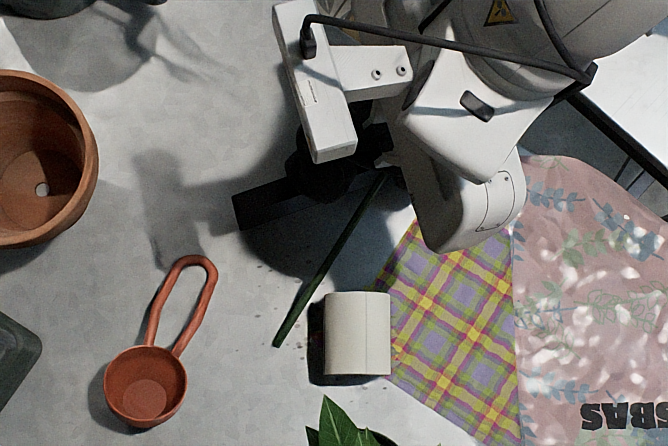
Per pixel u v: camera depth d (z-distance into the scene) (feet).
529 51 1.645
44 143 2.537
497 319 2.571
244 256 2.567
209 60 2.654
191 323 2.453
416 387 2.529
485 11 1.666
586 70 1.773
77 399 2.480
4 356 2.367
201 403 2.496
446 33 1.730
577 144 5.626
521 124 1.758
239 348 2.525
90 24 2.653
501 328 2.568
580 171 2.667
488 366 2.549
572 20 1.529
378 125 2.271
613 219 2.631
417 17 1.985
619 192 2.699
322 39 1.713
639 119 3.014
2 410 2.466
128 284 2.538
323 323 2.548
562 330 2.572
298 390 2.515
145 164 2.595
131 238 2.559
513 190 1.958
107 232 2.558
